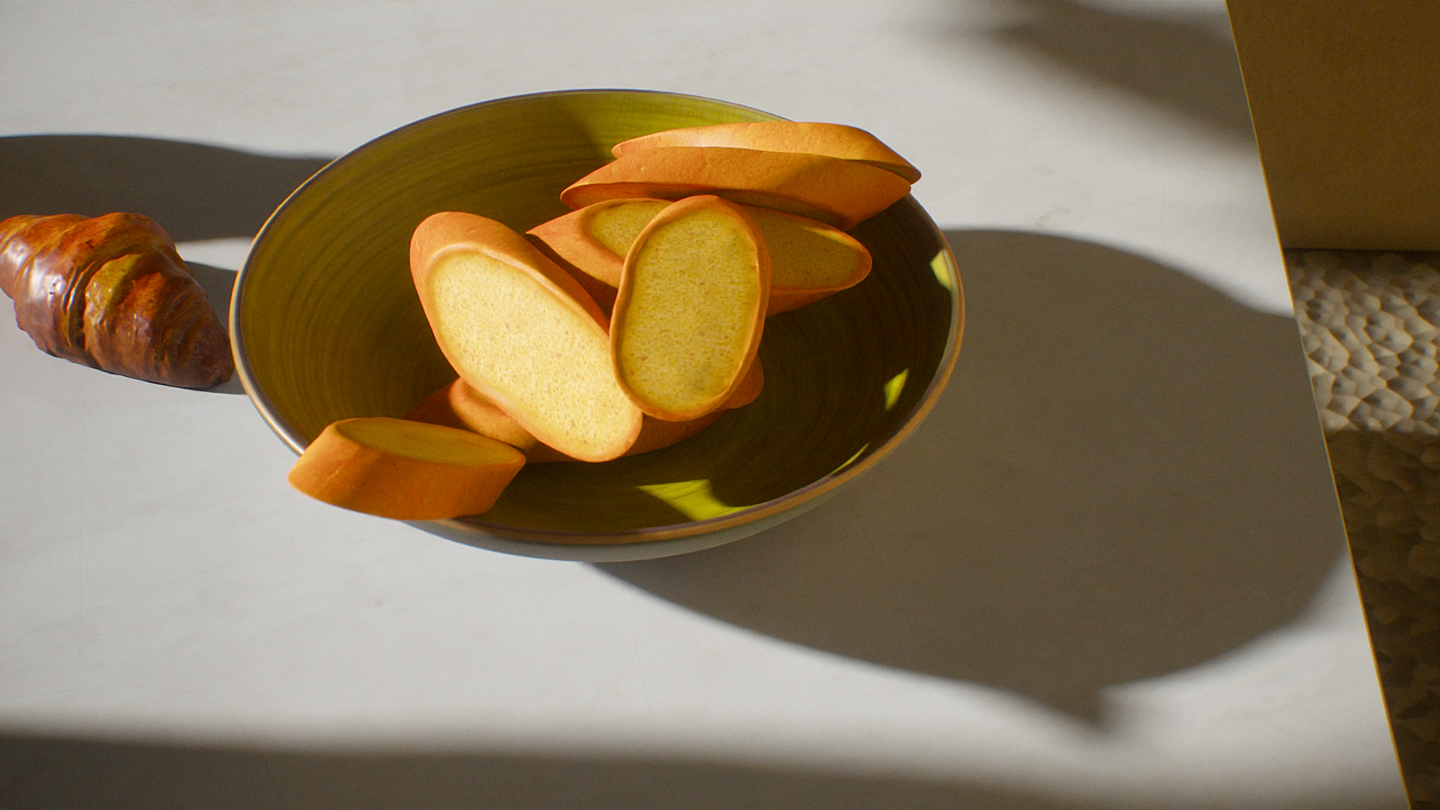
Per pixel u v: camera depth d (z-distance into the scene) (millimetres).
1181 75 1309
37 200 1202
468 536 921
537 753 929
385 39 1323
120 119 1259
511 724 941
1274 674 968
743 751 932
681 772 923
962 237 1192
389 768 923
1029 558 1017
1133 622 989
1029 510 1040
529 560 1011
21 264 1114
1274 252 1186
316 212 1089
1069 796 917
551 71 1302
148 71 1294
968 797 916
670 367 944
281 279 1058
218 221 1191
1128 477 1057
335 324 1071
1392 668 2104
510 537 916
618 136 1154
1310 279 2532
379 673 960
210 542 1016
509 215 1142
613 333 952
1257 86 2436
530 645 973
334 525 1026
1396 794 921
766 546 1020
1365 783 925
